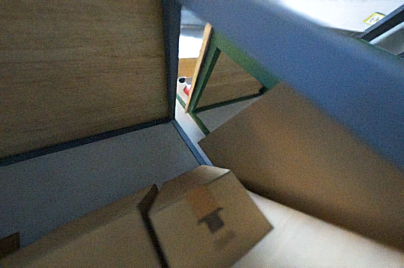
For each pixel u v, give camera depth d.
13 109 0.299
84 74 0.283
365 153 0.124
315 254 0.141
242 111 0.248
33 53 0.211
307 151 0.174
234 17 0.113
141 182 0.587
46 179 0.521
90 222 0.209
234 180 0.224
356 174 0.139
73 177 0.543
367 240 0.135
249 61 0.272
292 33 0.084
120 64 0.294
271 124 0.204
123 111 0.500
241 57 0.284
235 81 0.673
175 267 0.154
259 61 0.113
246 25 0.107
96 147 0.631
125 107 0.478
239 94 0.925
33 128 0.391
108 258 0.157
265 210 0.245
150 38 0.263
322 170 0.169
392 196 0.123
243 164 0.355
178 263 0.156
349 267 0.120
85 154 0.603
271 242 0.176
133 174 0.599
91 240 0.162
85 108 0.395
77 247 0.157
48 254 0.149
